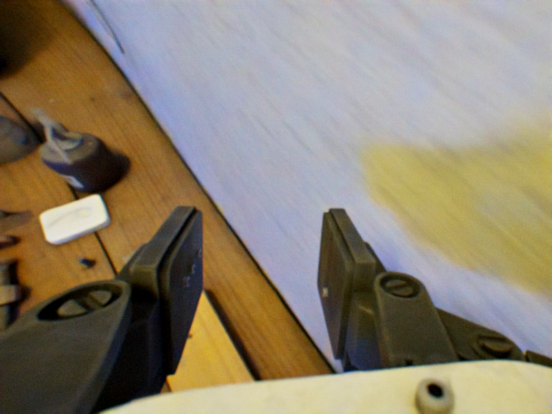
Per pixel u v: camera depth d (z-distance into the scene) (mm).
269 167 244
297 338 523
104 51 849
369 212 155
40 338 52
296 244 297
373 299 72
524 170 80
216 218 623
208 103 290
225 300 542
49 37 843
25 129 682
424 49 85
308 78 138
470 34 74
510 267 100
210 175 501
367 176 140
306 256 291
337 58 116
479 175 92
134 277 66
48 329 53
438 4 76
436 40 81
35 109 567
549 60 64
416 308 66
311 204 213
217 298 542
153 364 68
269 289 561
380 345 60
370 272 78
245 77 192
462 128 89
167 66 351
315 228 231
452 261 123
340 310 82
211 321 487
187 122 426
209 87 262
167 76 379
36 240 561
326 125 145
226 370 454
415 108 98
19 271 535
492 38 70
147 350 64
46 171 634
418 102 96
